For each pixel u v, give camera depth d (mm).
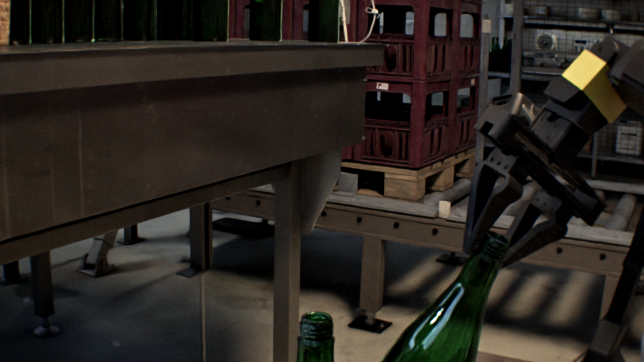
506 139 585
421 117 2862
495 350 2726
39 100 1050
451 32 3097
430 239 2753
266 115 1608
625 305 819
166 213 1636
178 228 4343
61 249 3826
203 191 1749
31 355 2529
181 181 1374
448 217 2700
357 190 3084
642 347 815
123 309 3039
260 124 1592
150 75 1221
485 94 3624
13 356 2506
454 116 3217
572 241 2477
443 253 3985
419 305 3203
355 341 2808
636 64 547
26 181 1045
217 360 2600
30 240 1291
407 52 2850
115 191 1219
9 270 3261
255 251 3943
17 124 1018
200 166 1421
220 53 1386
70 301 3090
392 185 2957
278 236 2145
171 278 3461
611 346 813
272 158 1650
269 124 1623
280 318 2186
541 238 624
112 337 2746
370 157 2994
